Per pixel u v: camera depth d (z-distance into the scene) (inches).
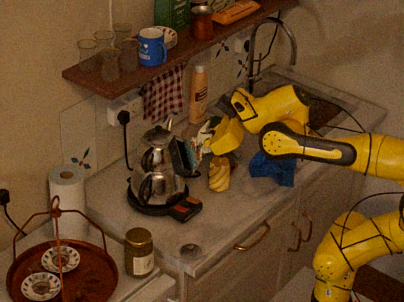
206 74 113.21
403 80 118.76
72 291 89.40
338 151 76.37
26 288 88.69
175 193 98.06
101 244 96.49
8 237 96.56
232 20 103.94
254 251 106.61
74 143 99.56
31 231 99.76
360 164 76.73
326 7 122.15
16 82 87.28
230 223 98.26
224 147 82.95
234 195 102.98
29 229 99.28
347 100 124.26
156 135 95.44
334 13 121.67
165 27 98.95
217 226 97.69
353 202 131.83
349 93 126.64
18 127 90.43
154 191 96.98
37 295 88.25
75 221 94.48
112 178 105.01
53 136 96.05
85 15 91.98
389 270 137.54
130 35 100.22
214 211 100.10
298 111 80.81
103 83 90.28
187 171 87.75
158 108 106.59
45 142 95.29
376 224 81.01
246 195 103.07
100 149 104.42
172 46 96.54
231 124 83.48
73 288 89.81
